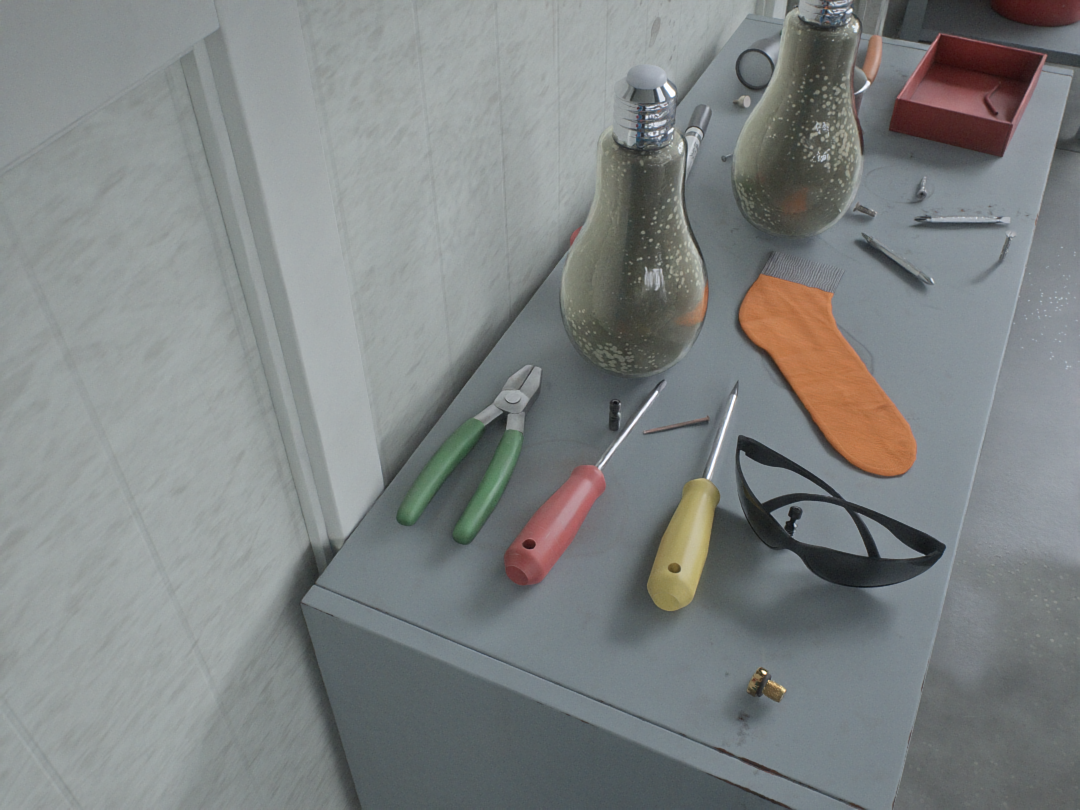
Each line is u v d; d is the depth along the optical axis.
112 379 0.480
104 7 0.388
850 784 0.561
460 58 0.689
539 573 0.644
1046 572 1.632
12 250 0.408
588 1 0.855
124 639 0.544
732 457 0.732
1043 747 1.426
